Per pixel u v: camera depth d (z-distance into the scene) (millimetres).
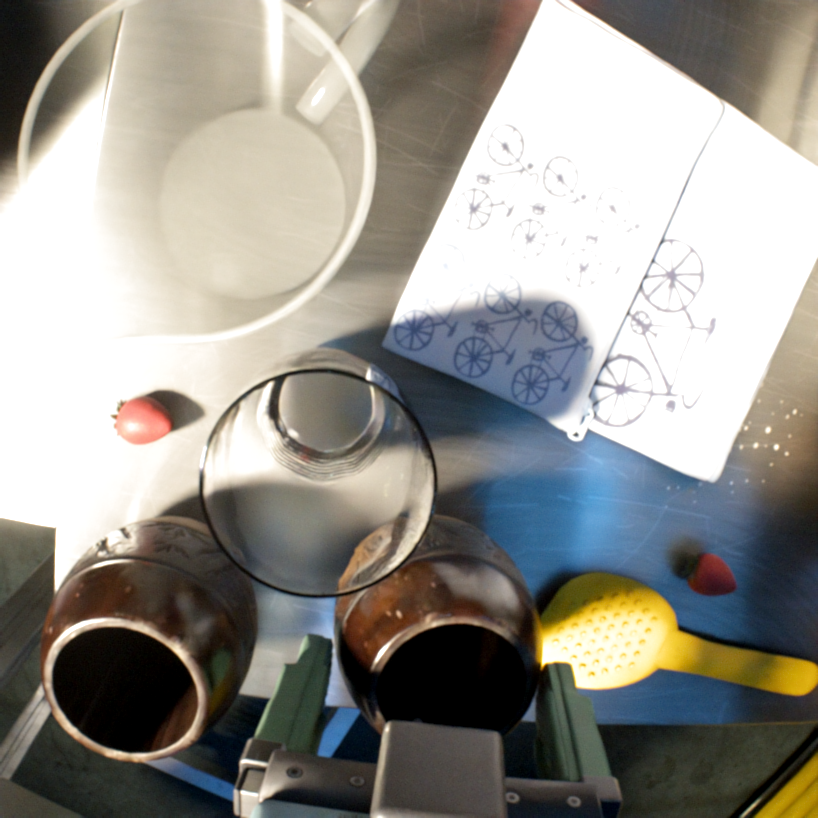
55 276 478
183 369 324
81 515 330
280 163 313
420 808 145
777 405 362
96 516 331
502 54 314
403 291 329
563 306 324
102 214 307
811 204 332
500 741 171
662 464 359
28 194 465
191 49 299
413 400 339
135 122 302
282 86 307
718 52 325
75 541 332
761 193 328
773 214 330
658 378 342
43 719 980
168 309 319
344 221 321
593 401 340
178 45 298
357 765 185
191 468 333
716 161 325
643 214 320
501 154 305
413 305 315
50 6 443
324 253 322
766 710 399
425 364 320
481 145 304
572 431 329
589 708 233
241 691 356
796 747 1396
